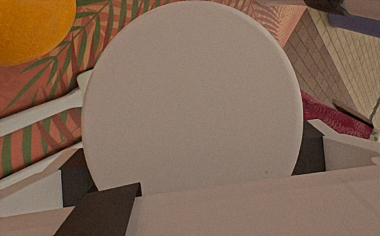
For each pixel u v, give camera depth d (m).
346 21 2.496
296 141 0.069
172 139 0.073
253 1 0.397
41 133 0.243
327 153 0.079
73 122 0.260
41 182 0.070
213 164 0.069
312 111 1.751
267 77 0.075
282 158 0.068
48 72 0.233
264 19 0.429
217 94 0.075
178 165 0.070
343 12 0.299
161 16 0.085
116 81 0.080
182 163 0.070
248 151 0.069
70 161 0.080
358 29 2.453
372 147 0.069
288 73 0.074
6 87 0.215
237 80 0.076
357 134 1.512
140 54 0.082
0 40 0.146
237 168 0.068
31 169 0.237
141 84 0.079
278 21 0.458
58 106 0.238
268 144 0.069
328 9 0.310
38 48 0.165
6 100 0.217
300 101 0.072
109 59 0.083
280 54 0.076
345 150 0.074
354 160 0.072
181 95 0.076
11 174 0.232
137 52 0.082
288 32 0.491
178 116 0.075
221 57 0.078
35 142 0.241
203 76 0.077
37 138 0.241
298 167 0.083
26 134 0.234
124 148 0.074
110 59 0.083
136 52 0.082
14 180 0.230
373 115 5.357
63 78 0.242
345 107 1.628
